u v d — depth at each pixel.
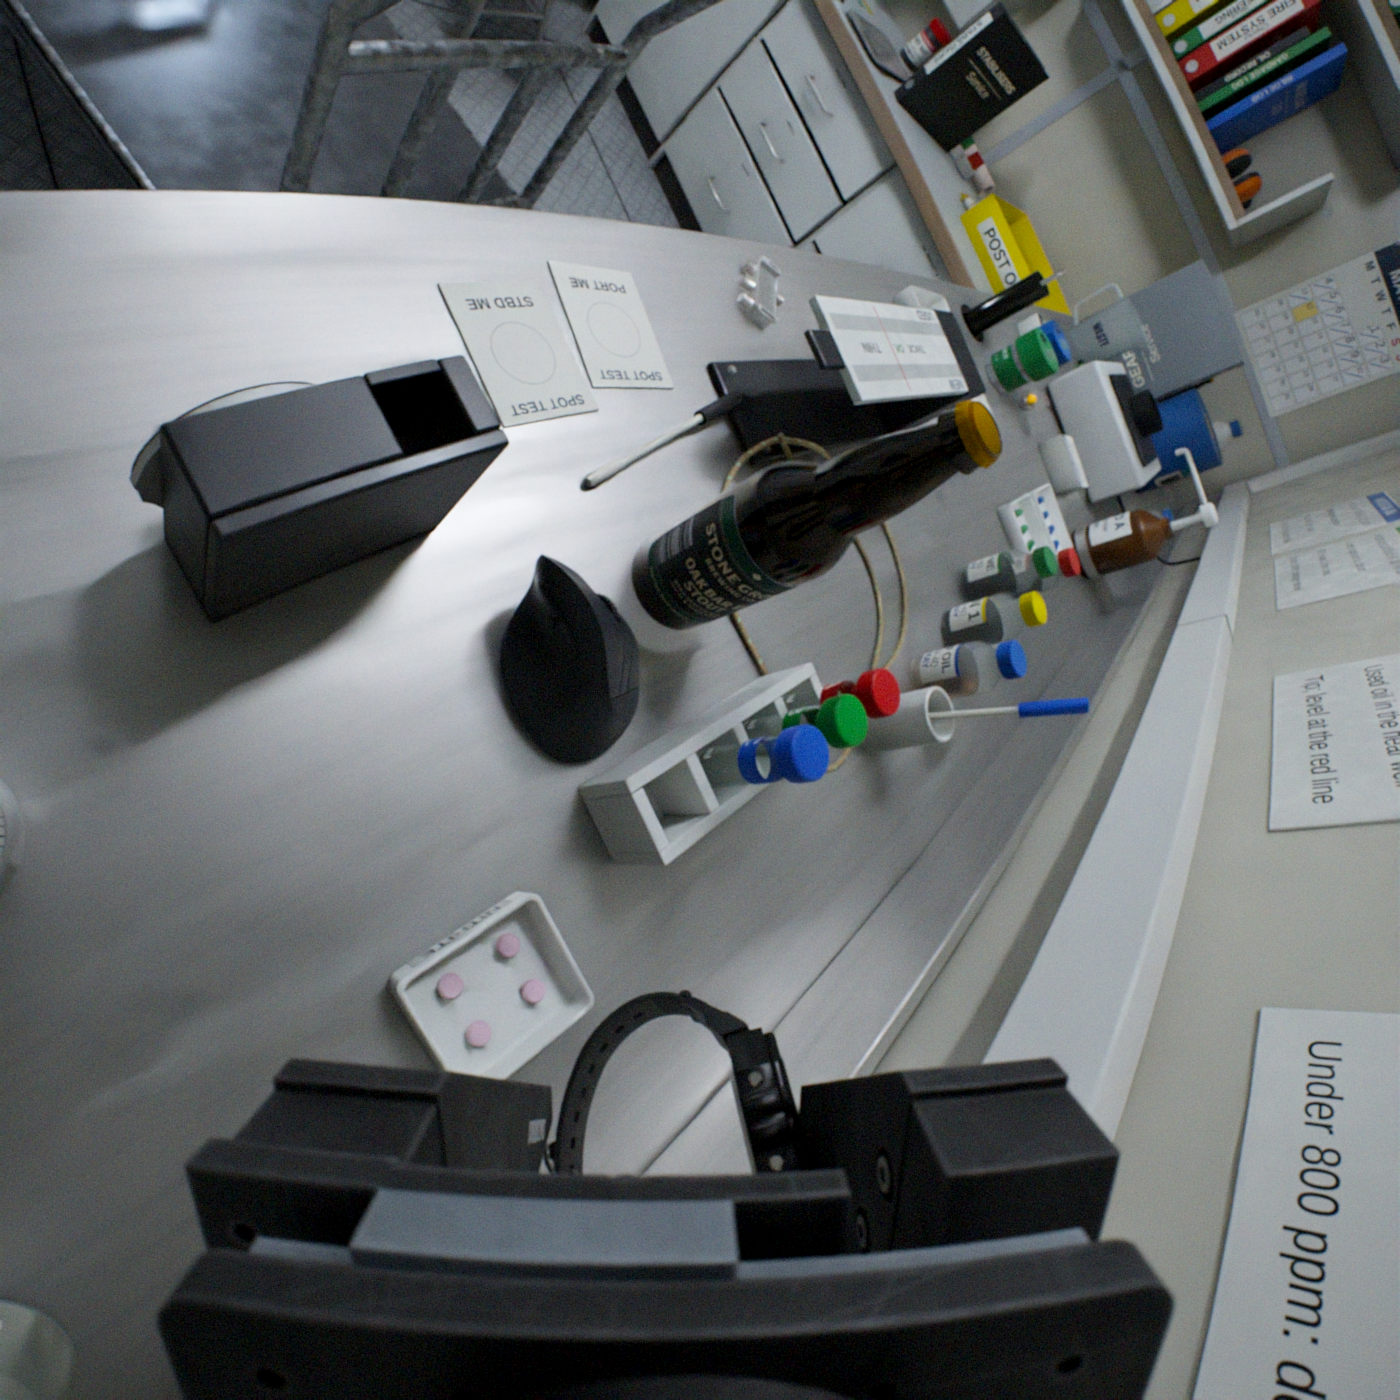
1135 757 0.514
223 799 0.251
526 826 0.341
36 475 0.221
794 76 1.497
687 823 0.362
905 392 0.500
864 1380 0.052
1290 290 1.385
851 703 0.357
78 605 0.226
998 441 0.276
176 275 0.266
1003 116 1.633
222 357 0.276
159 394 0.256
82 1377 0.170
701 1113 0.370
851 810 0.519
